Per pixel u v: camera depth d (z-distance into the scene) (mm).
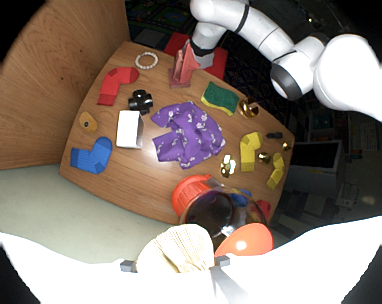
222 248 117
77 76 259
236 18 220
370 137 694
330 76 84
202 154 340
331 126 1418
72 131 272
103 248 160
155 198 335
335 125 1303
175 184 348
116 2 183
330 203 992
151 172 332
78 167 271
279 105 1565
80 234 155
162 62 334
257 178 417
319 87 129
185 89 353
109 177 304
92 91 285
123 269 60
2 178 76
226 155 378
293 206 1697
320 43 120
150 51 324
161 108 316
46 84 160
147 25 1090
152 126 332
